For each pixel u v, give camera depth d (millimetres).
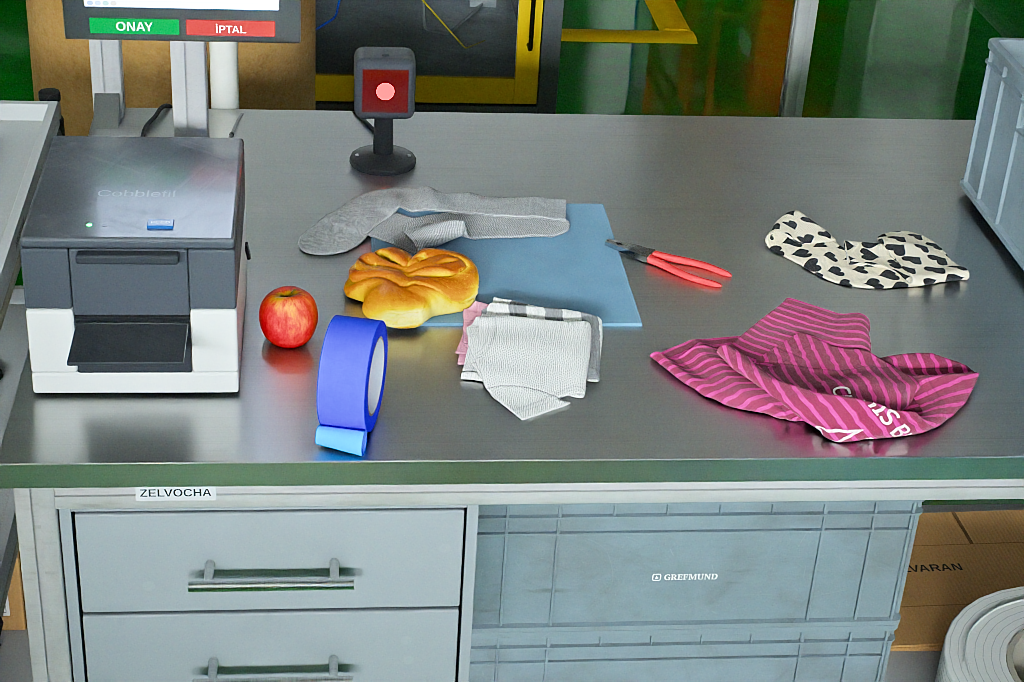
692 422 1836
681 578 2245
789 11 5605
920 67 5228
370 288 1977
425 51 4821
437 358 1921
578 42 5249
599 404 1857
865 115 4872
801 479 1803
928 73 5187
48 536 1772
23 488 1740
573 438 1797
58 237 1721
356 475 1747
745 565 2245
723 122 2553
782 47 5311
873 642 2323
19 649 2411
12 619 2434
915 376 1909
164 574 1812
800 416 1830
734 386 1870
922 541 2813
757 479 1798
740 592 2266
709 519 2202
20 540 1771
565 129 2498
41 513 1757
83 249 1727
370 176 2323
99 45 2387
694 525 2205
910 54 5321
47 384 1798
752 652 2320
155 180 1845
